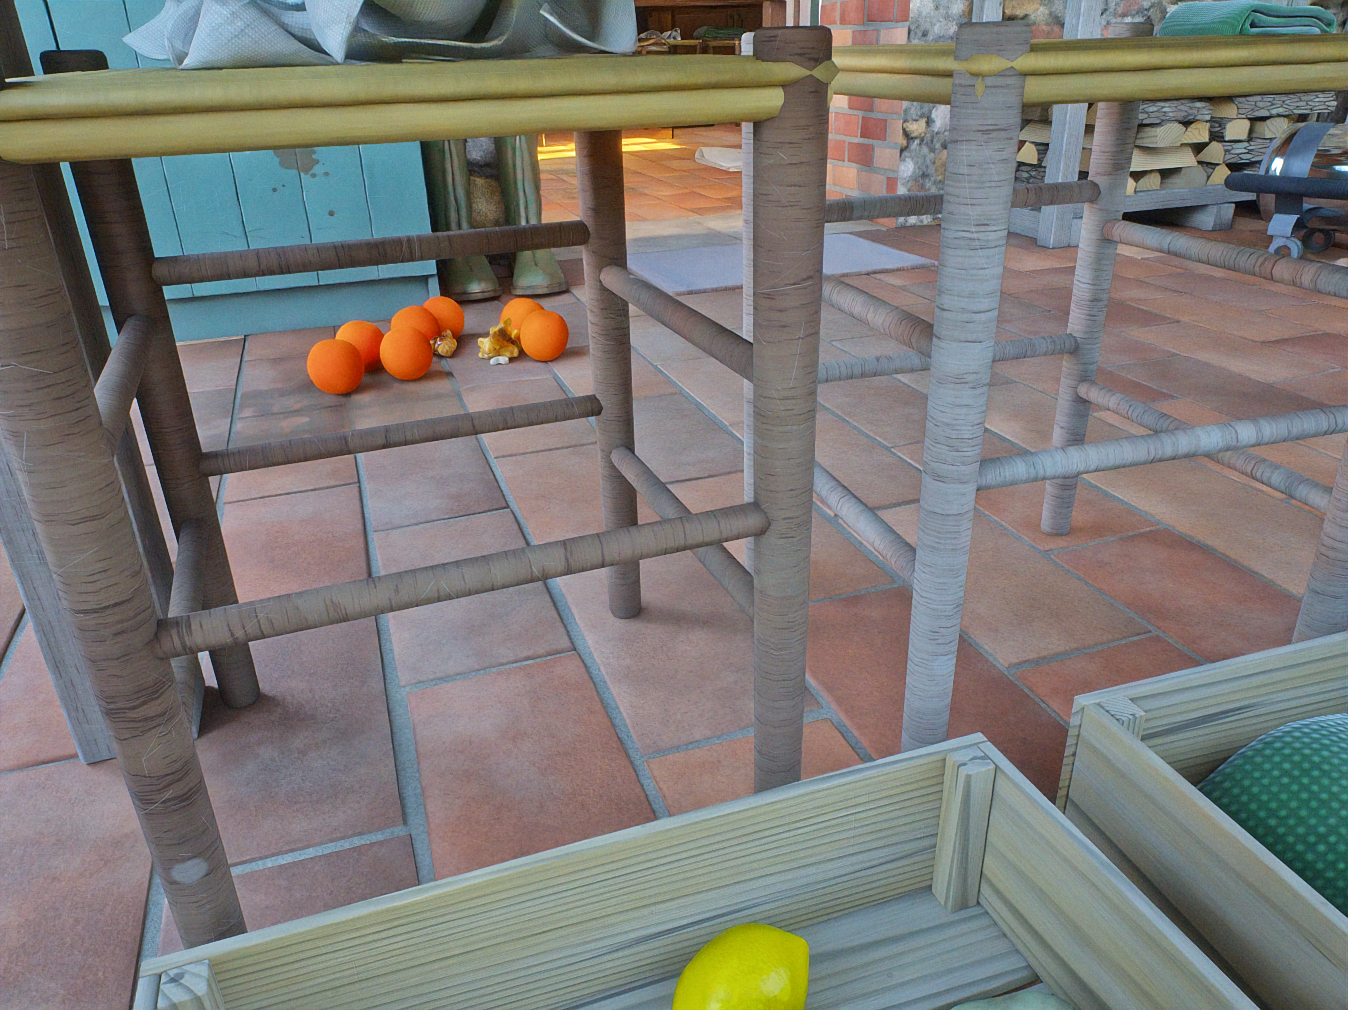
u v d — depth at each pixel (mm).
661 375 1438
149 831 435
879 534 621
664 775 655
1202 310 1688
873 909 533
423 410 1326
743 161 727
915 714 596
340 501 1066
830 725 698
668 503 669
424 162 1945
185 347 1643
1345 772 498
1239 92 485
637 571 820
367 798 641
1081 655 768
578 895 456
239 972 408
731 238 2410
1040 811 465
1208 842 461
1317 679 592
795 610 518
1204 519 975
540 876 443
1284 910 424
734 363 509
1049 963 479
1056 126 2119
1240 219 2476
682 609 846
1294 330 1564
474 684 753
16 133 318
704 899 486
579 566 466
